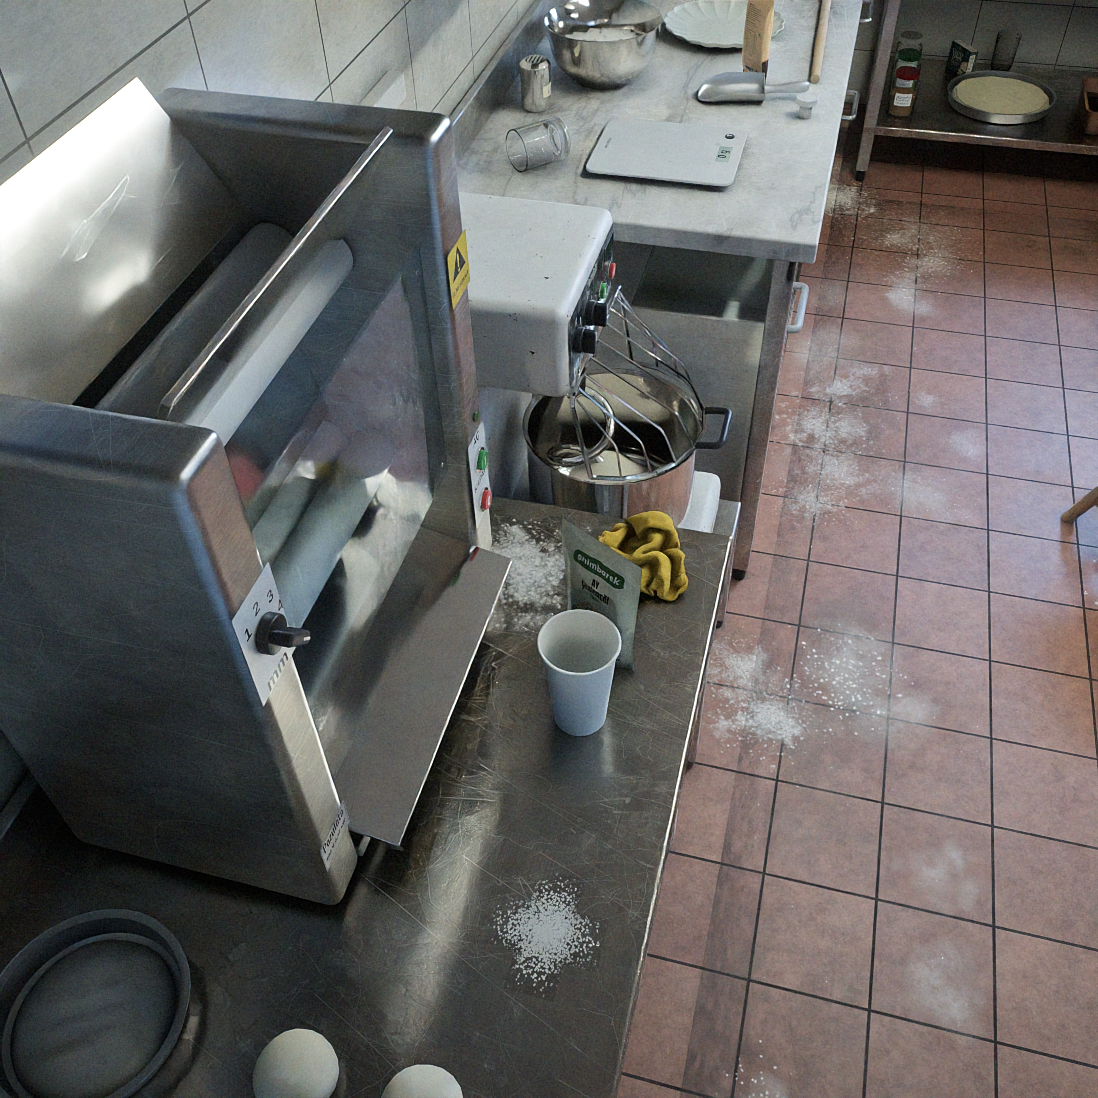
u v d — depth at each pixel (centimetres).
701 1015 178.1
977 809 202.9
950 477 266.2
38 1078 96.9
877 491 263.5
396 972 104.0
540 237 161.1
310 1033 96.9
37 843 112.2
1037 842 198.0
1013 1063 171.7
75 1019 100.3
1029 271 328.7
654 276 248.0
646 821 114.5
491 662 129.8
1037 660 226.7
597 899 108.6
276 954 105.5
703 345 208.9
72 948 106.0
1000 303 317.3
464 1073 97.4
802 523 256.5
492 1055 98.4
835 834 200.1
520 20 229.6
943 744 213.0
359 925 107.3
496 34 216.1
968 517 256.4
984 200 358.8
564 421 193.6
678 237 184.2
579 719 119.1
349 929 107.1
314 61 145.4
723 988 181.1
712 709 220.3
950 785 206.6
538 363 154.0
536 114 214.6
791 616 236.8
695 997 180.2
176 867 112.2
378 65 165.1
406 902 108.9
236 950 105.9
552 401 188.1
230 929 107.4
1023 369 295.3
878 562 247.2
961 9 379.3
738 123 209.5
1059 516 255.9
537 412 185.3
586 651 121.4
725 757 212.3
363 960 104.9
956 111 360.7
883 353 302.0
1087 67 381.9
